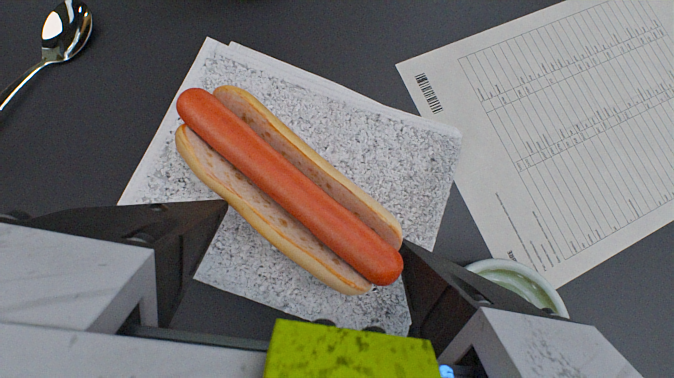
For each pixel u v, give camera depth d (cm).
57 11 18.3
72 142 17.8
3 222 5.8
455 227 19.6
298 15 21.0
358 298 15.1
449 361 8.3
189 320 16.9
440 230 19.5
